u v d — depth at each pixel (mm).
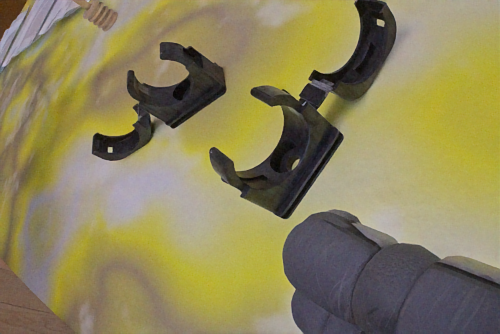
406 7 148
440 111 125
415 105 132
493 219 103
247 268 148
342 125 147
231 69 196
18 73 500
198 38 225
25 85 442
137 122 200
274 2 197
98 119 265
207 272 159
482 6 127
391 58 144
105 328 185
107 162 236
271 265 143
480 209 107
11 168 362
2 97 518
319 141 140
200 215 173
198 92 191
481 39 123
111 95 266
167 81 227
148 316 170
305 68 168
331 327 64
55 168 285
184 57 175
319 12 175
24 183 321
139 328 171
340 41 162
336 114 150
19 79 480
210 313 151
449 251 108
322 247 55
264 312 137
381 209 126
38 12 554
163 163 201
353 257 50
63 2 446
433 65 132
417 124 129
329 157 144
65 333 1367
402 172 126
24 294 1235
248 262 149
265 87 127
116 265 196
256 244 150
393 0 153
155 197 195
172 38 244
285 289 136
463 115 120
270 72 179
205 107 197
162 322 164
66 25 422
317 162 141
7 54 603
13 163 363
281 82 173
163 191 193
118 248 200
